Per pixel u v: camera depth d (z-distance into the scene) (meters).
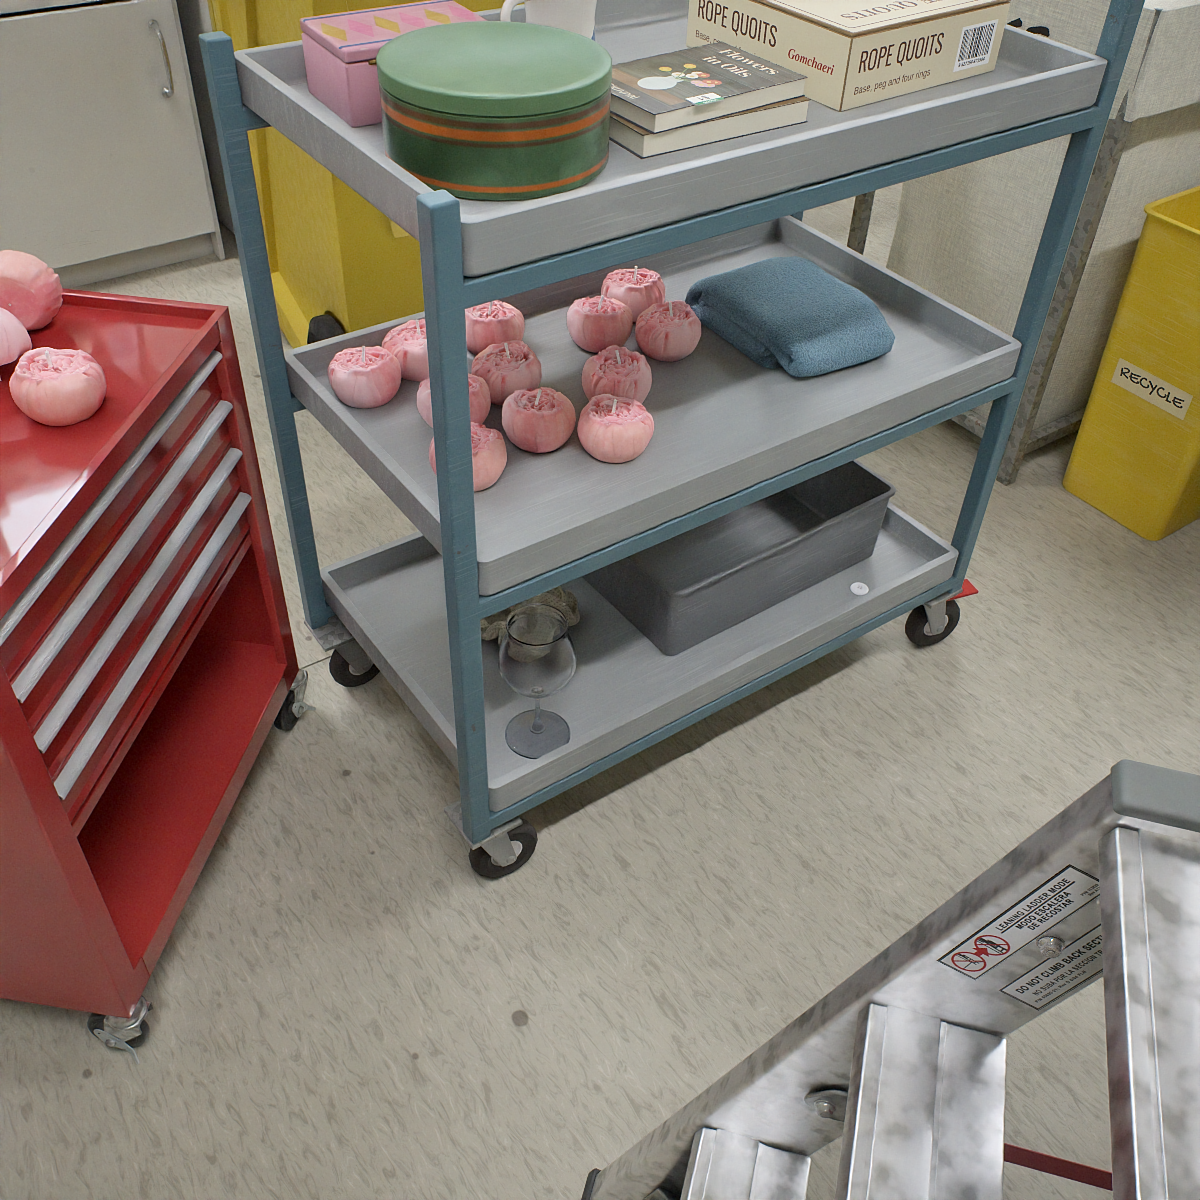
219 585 1.360
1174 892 0.592
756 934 1.432
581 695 1.483
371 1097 1.266
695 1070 1.301
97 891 1.136
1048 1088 1.301
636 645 1.554
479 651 1.171
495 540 1.183
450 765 1.611
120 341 1.227
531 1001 1.356
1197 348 1.820
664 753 1.641
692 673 1.519
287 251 2.289
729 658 1.542
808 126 1.152
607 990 1.370
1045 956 0.698
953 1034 0.771
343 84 1.088
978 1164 0.709
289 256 2.286
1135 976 0.556
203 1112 1.248
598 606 1.608
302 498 1.479
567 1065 1.301
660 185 0.969
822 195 1.087
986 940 0.714
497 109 0.944
